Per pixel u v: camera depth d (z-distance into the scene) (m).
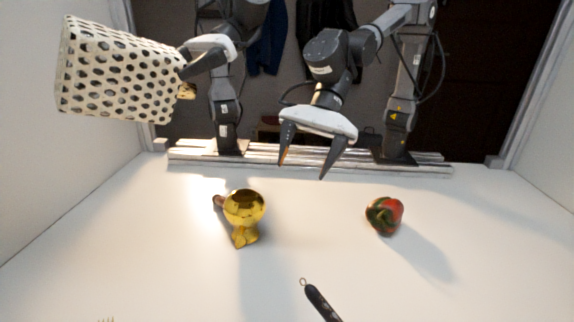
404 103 0.782
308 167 0.853
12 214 0.521
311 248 0.574
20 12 0.517
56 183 0.613
